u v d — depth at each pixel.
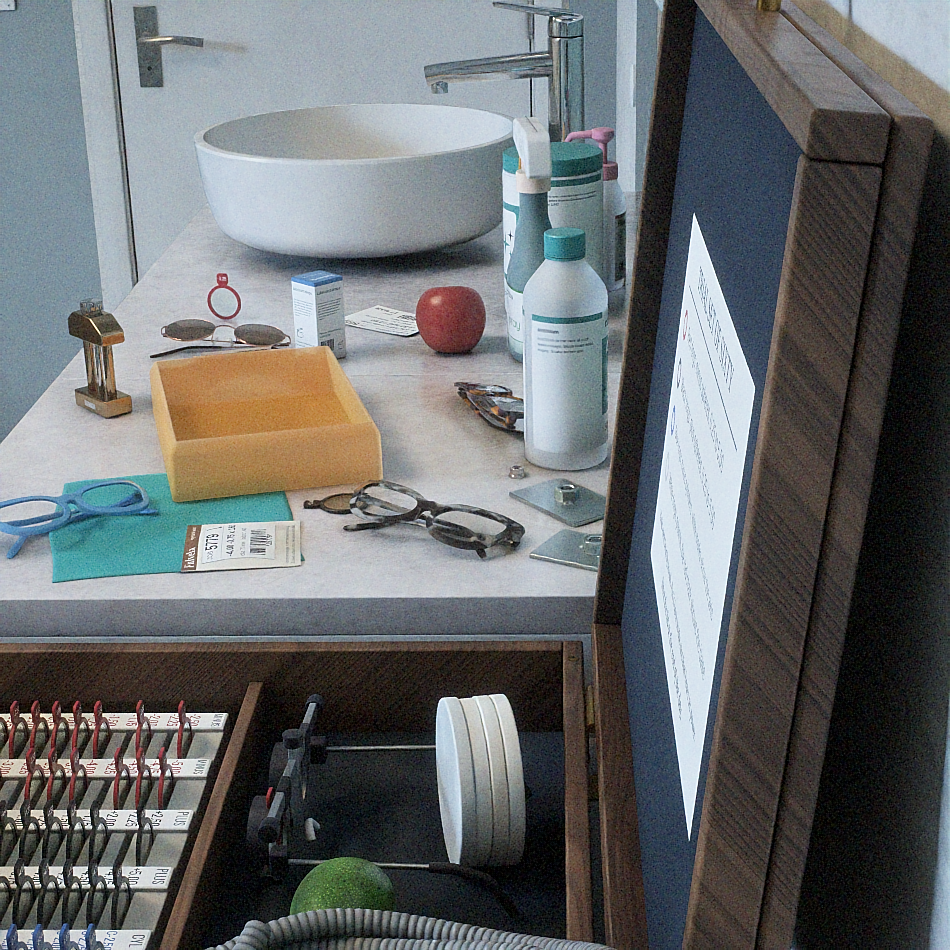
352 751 1.124
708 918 0.566
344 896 0.938
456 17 3.242
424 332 1.712
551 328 1.374
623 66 2.939
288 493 1.389
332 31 3.260
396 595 1.205
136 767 1.138
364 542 1.293
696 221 0.920
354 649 1.193
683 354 0.926
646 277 1.090
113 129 3.329
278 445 1.374
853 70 0.551
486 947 0.866
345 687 1.202
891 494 0.624
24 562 1.274
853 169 0.477
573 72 2.072
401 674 1.197
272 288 1.981
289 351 1.591
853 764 0.710
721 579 0.703
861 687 0.689
